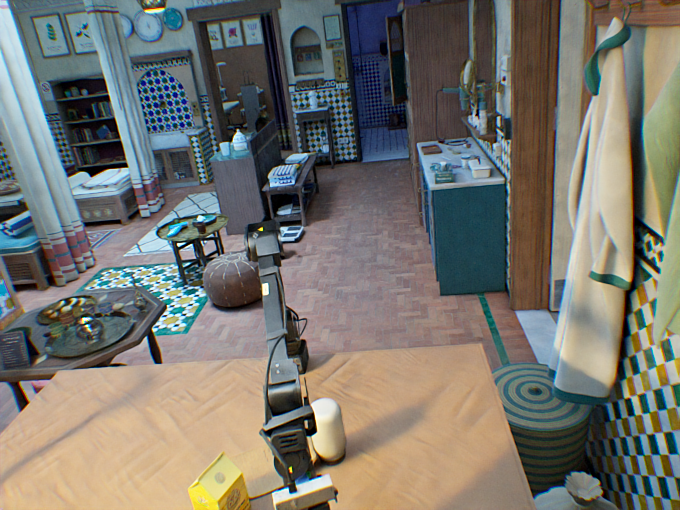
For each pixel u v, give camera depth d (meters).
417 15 4.271
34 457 1.365
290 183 5.191
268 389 0.902
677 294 1.184
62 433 1.440
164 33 7.149
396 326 3.386
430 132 4.630
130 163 6.076
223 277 3.775
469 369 1.482
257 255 1.147
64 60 7.400
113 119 7.662
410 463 1.194
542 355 2.920
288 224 5.477
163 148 7.326
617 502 1.883
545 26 2.713
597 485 1.545
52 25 7.216
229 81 11.671
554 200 3.050
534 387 1.993
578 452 1.918
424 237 4.704
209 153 7.588
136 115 6.138
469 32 4.273
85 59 7.370
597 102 1.458
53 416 1.516
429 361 1.539
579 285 1.654
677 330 1.204
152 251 5.217
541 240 3.171
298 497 0.774
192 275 4.556
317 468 1.214
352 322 3.500
